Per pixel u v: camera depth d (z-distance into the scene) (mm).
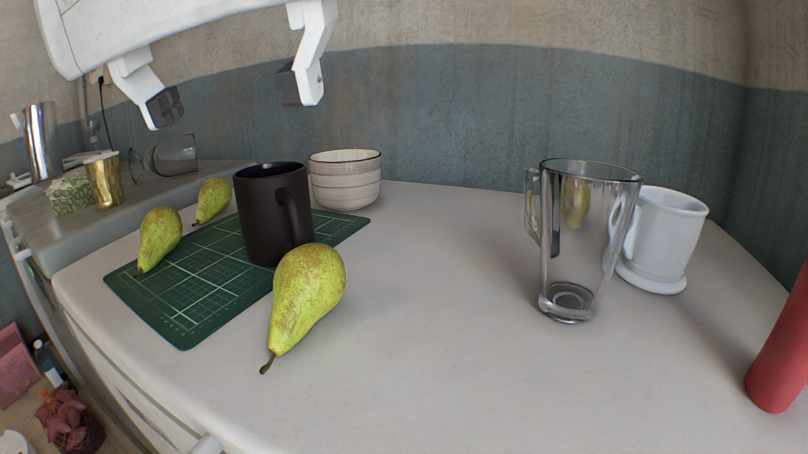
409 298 287
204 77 787
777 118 322
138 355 190
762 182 382
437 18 569
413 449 152
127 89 115
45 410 540
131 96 118
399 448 153
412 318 261
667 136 513
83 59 91
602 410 165
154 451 500
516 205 518
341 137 729
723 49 400
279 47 688
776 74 303
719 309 239
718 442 118
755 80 370
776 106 320
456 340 236
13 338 782
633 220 286
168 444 292
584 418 162
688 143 500
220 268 319
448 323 255
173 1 84
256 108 770
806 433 86
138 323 224
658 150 529
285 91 125
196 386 176
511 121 606
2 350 692
